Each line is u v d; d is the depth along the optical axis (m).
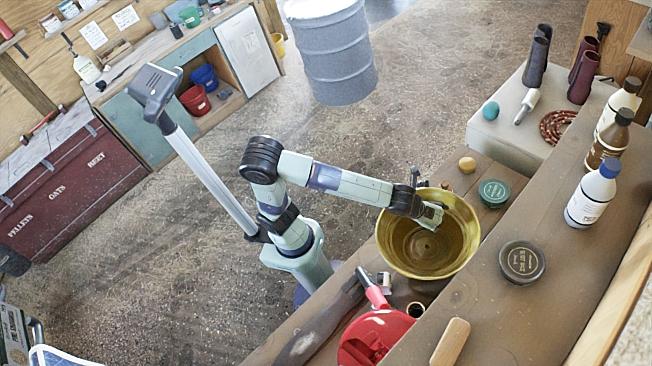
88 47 2.560
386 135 2.661
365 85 2.909
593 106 0.772
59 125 2.507
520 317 0.542
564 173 0.683
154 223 2.657
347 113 2.917
